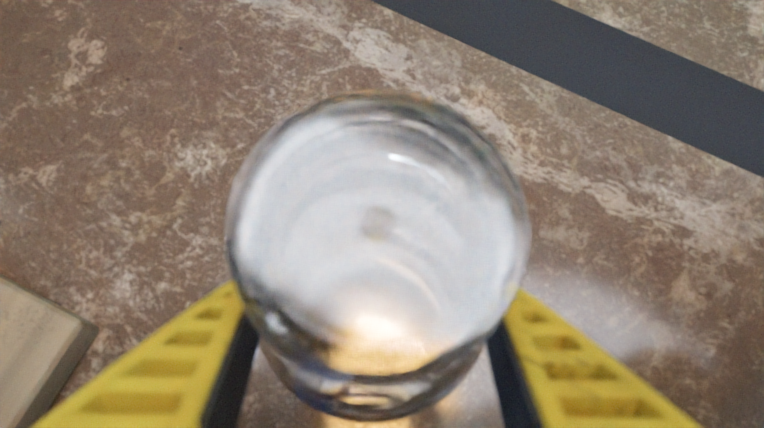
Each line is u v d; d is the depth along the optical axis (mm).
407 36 263
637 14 268
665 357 224
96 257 231
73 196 238
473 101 254
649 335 227
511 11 267
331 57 259
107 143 245
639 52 262
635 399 85
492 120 252
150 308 226
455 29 264
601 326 227
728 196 244
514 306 108
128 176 241
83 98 251
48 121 247
